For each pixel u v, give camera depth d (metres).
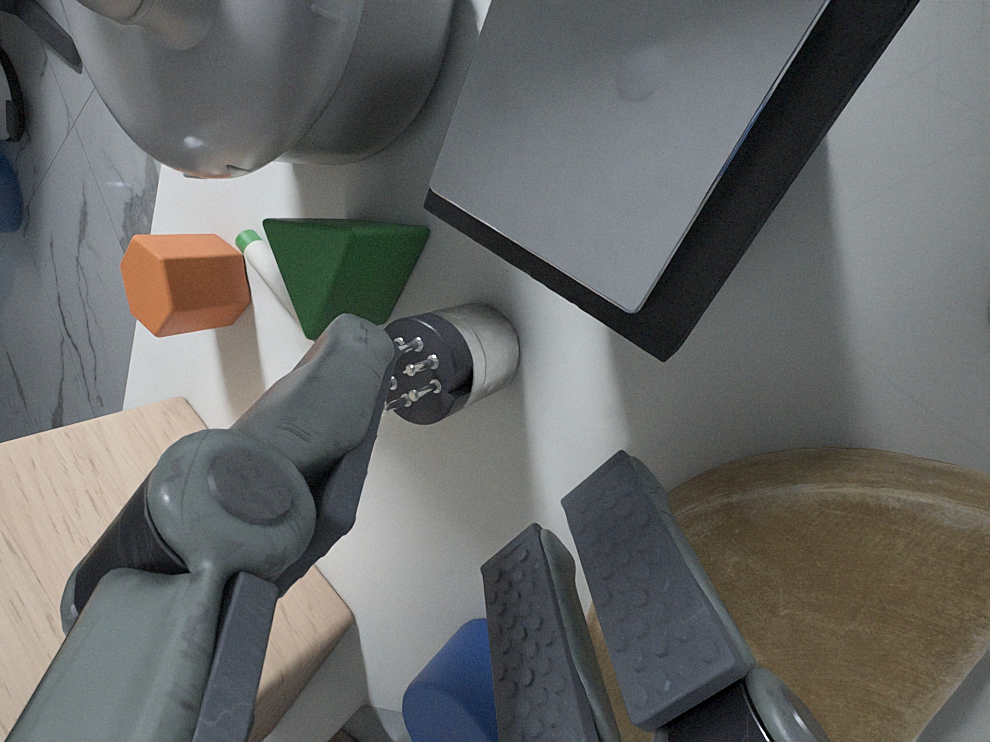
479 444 0.185
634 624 0.080
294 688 0.260
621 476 0.103
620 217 0.070
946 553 0.095
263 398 0.066
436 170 0.085
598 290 0.074
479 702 0.167
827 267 0.117
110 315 1.461
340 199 0.194
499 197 0.080
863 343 0.117
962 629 0.096
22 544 0.205
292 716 0.315
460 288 0.174
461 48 0.153
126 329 1.427
